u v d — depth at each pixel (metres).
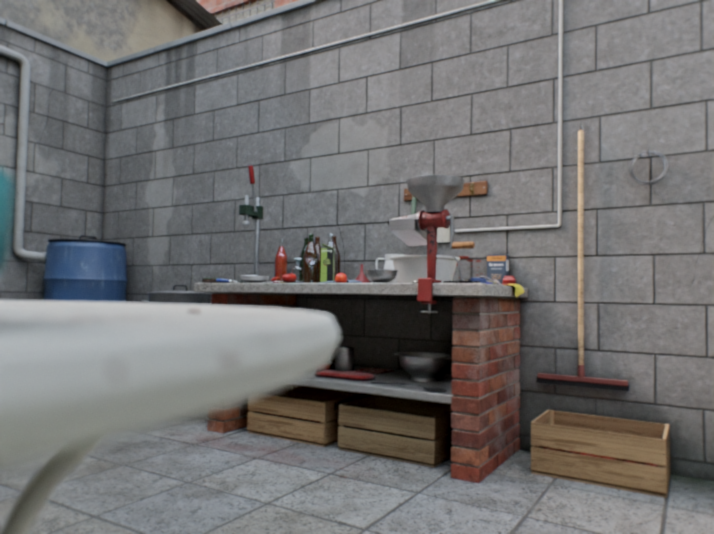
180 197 4.099
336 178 3.388
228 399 0.166
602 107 2.624
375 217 3.231
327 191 3.421
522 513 1.929
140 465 2.389
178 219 4.098
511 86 2.857
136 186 4.369
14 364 0.109
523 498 2.073
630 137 2.555
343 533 1.739
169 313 0.400
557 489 2.180
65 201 4.303
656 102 2.508
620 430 2.491
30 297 4.072
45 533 1.712
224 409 2.960
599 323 2.586
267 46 3.729
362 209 3.280
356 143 3.325
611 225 2.577
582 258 2.595
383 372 2.948
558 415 2.629
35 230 4.106
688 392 2.390
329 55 3.460
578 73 2.689
